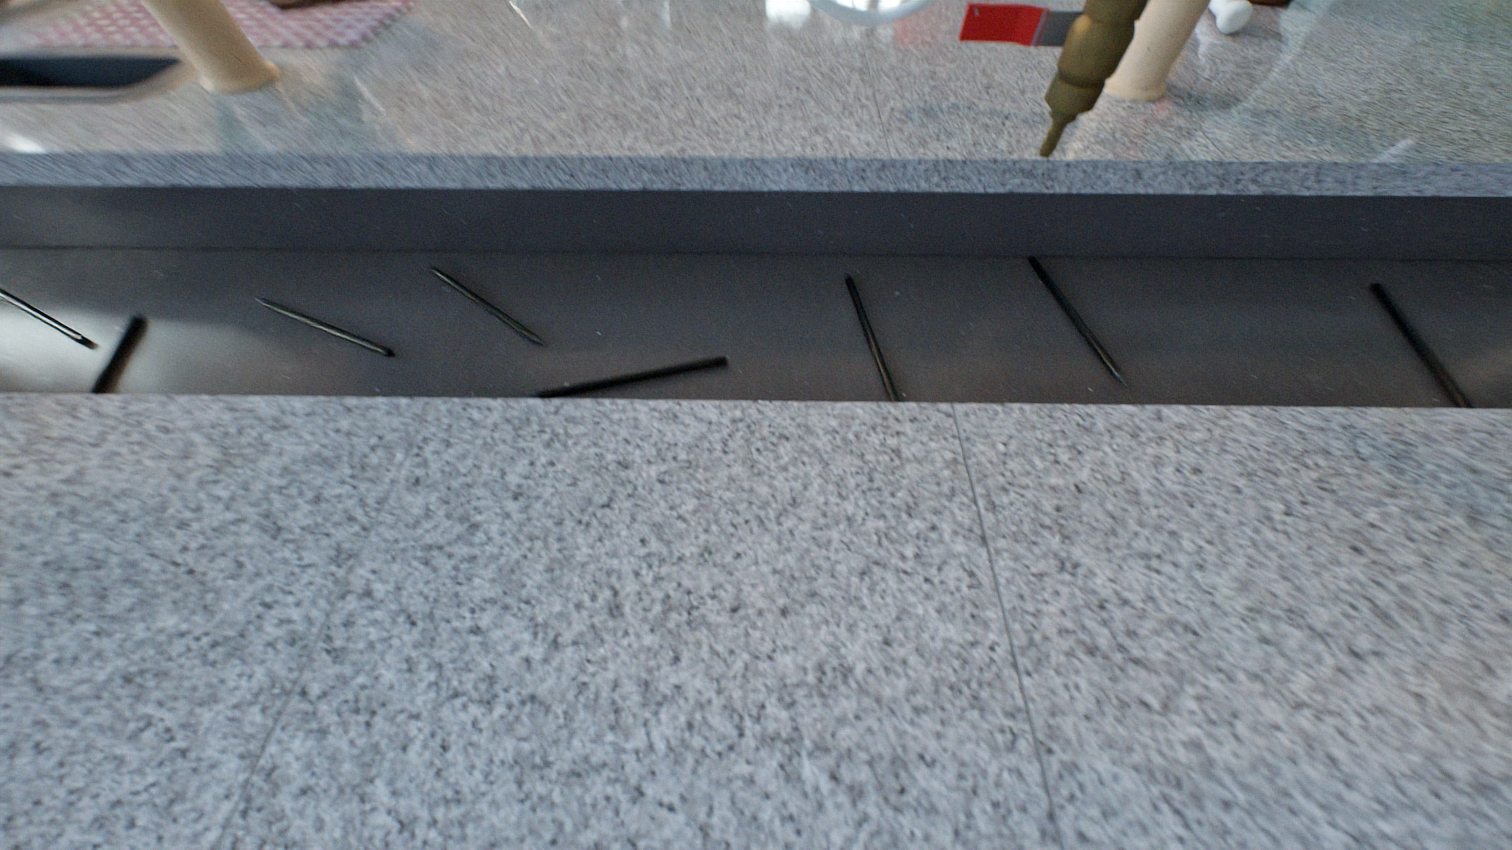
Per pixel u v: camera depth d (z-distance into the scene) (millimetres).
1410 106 482
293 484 248
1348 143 442
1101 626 211
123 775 181
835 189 449
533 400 278
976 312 462
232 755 184
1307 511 241
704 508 241
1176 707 194
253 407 275
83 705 193
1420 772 182
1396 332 449
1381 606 216
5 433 265
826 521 237
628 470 253
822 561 226
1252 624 211
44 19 602
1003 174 436
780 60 540
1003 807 176
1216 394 408
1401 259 506
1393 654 205
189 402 276
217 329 447
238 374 418
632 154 428
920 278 489
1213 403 403
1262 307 467
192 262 500
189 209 474
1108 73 245
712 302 469
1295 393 409
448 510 240
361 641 207
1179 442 263
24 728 189
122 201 467
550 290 478
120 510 240
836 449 260
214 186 454
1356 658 204
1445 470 254
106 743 186
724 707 194
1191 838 172
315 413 272
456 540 232
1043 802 177
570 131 450
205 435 264
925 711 193
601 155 427
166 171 442
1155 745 187
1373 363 428
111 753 185
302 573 223
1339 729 190
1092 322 455
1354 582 222
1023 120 464
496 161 431
